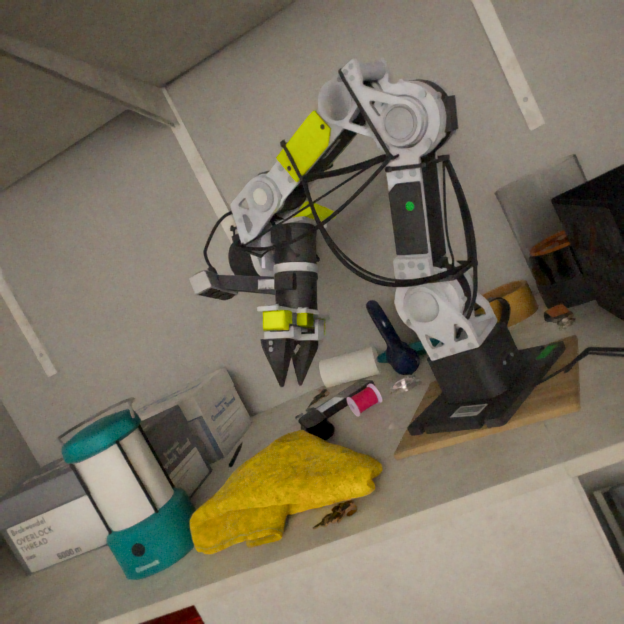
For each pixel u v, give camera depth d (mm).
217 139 1098
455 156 1020
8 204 1216
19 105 882
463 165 1020
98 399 1275
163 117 1035
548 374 654
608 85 949
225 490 681
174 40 927
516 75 962
